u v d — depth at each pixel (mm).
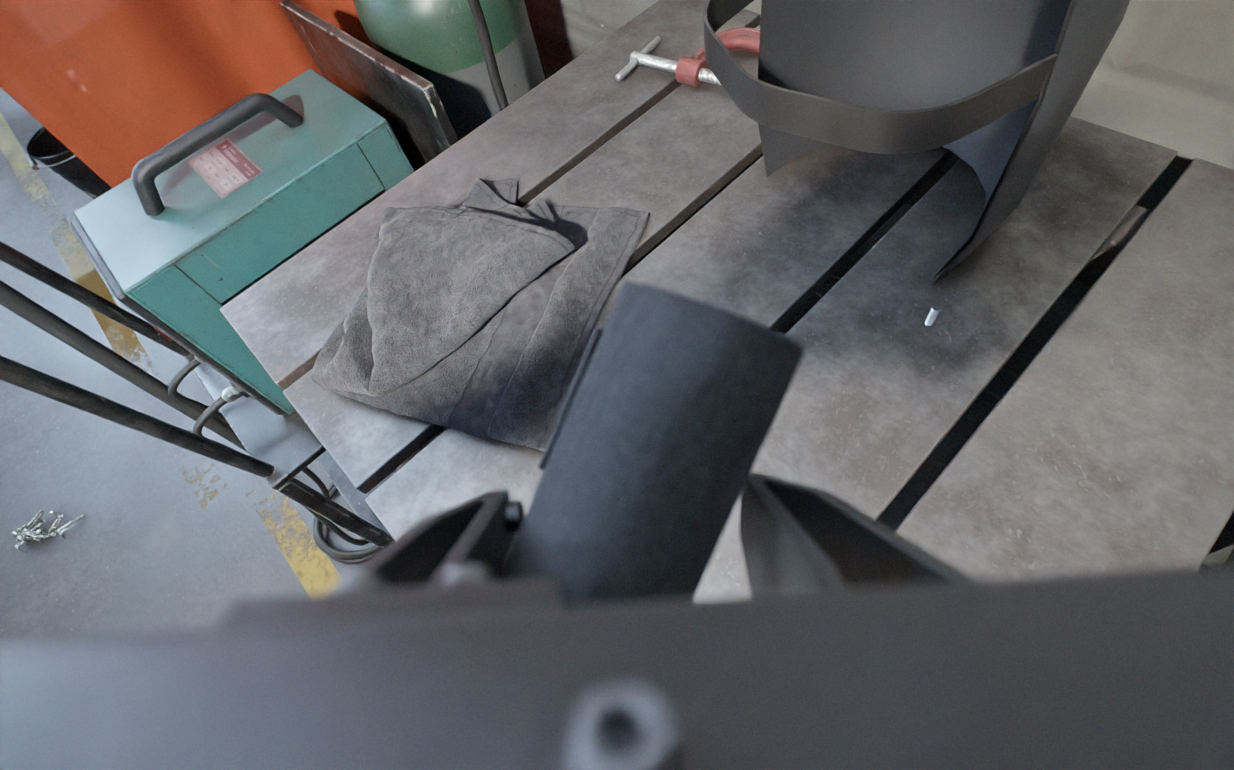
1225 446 357
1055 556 341
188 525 1441
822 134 316
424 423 457
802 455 396
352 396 474
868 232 489
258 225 727
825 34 468
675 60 652
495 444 438
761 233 503
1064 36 281
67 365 1801
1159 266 427
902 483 376
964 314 432
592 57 681
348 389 448
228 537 1407
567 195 566
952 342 422
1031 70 289
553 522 83
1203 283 414
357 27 1066
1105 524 345
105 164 920
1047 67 293
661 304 83
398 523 417
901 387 410
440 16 750
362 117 773
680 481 78
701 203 548
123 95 882
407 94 733
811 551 69
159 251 694
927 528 360
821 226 496
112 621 1342
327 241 587
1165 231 441
